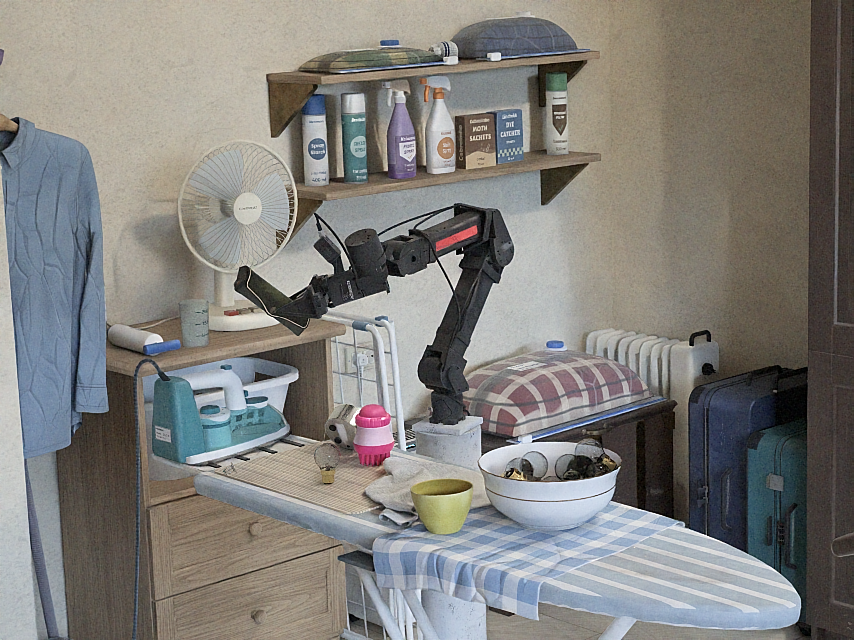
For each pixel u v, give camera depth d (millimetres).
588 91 5765
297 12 4965
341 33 5076
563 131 5475
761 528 4917
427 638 3227
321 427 4715
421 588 2847
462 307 3511
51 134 4066
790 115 5335
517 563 2787
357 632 5035
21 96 4441
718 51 5492
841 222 4495
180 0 4711
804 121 5303
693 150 5620
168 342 4304
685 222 5688
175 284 4807
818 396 4618
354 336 4679
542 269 5724
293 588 4661
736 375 5217
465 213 3601
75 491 4563
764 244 5476
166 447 3414
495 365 5327
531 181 5644
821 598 4710
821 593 4708
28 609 3578
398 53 4959
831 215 4505
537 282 5716
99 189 4618
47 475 4619
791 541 4848
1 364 3472
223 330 4574
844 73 4422
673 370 5538
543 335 5764
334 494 3163
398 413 4604
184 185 4495
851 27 4382
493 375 5243
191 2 4734
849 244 4480
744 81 5438
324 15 5028
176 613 4415
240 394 3502
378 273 3380
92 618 4597
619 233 5897
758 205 5470
